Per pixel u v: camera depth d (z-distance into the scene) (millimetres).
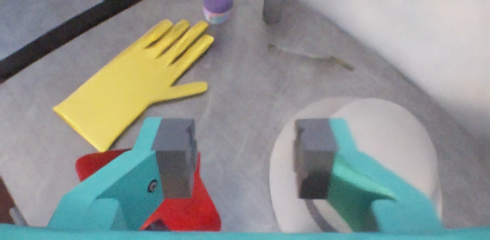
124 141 521
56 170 489
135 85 566
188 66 596
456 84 620
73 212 70
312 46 654
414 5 600
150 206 93
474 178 533
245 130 547
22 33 618
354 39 749
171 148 89
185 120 99
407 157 427
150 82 573
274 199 484
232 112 563
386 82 622
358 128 438
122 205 82
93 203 72
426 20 598
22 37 613
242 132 545
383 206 70
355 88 609
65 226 67
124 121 526
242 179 504
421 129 446
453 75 615
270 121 560
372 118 448
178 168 92
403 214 69
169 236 57
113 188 78
